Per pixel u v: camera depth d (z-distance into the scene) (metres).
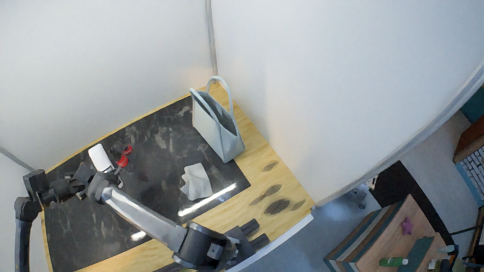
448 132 1.953
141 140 0.945
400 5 0.180
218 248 0.332
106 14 0.536
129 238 0.651
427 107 0.216
